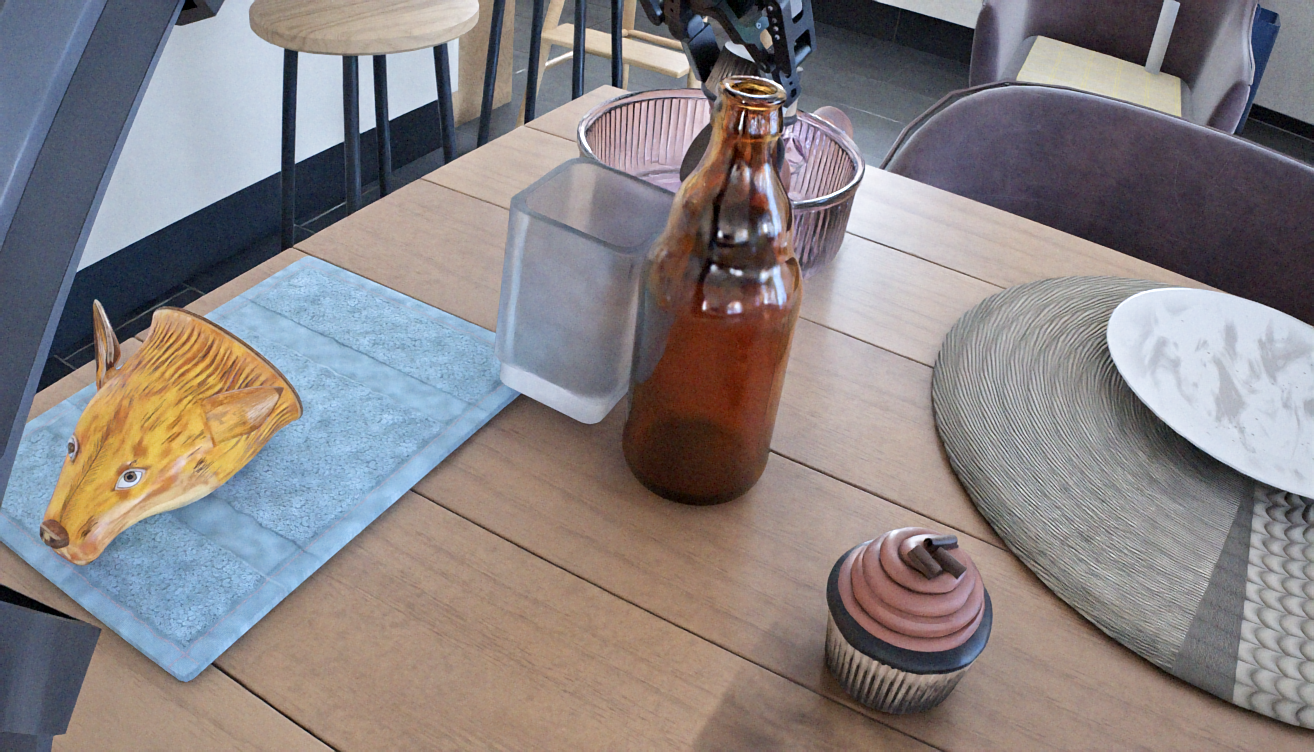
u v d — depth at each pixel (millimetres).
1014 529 461
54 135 161
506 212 666
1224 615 425
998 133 892
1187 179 863
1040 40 2200
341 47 1291
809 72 3258
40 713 160
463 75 2580
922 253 677
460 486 456
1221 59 1901
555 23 2406
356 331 536
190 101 1757
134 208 1734
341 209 2232
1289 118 3478
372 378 506
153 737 334
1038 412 537
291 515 424
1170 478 502
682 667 388
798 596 422
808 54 596
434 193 679
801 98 3051
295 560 405
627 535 442
